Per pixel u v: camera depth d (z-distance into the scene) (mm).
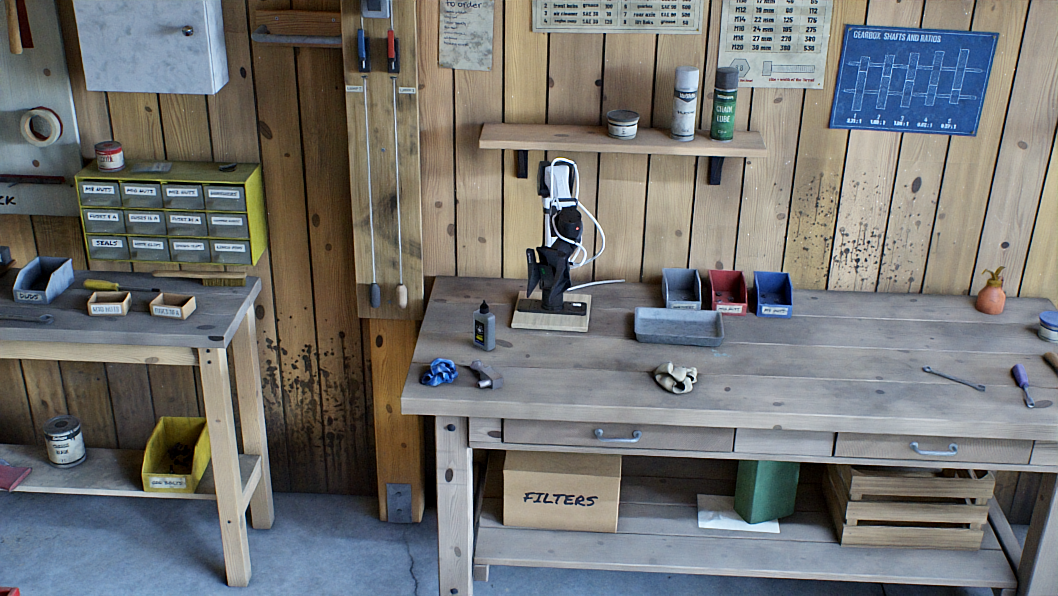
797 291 3597
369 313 3547
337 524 3912
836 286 3613
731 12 3245
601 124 3413
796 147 3420
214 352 3243
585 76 3349
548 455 3455
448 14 3284
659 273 3620
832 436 3027
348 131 3287
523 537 3427
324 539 3839
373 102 3245
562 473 3375
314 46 3324
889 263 3570
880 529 3383
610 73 3342
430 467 3990
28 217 3635
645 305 3491
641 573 3716
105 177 3382
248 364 3595
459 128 3439
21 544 3787
